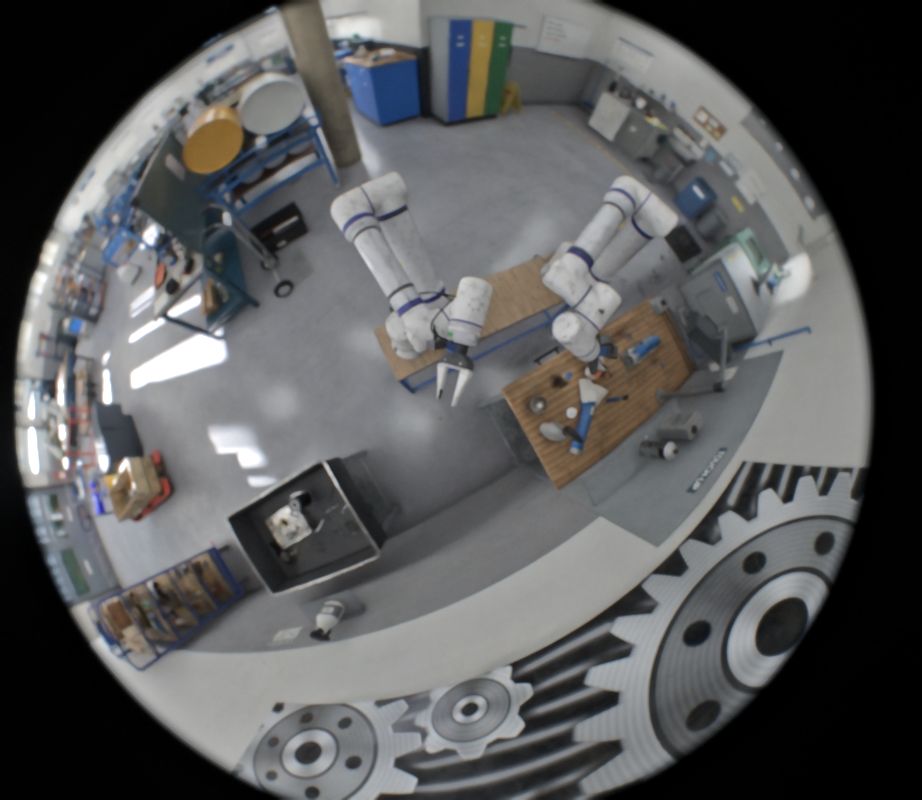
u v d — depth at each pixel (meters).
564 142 2.452
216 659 0.661
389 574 1.302
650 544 0.537
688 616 0.248
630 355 1.199
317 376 2.167
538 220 2.303
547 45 1.183
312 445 2.121
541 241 2.280
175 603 1.047
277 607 1.337
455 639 0.608
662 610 0.309
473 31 0.869
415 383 2.164
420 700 0.372
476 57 1.302
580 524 0.865
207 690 0.362
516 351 2.188
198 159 0.979
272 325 2.204
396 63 1.408
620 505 0.788
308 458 2.112
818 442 0.197
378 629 0.802
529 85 2.106
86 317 1.877
